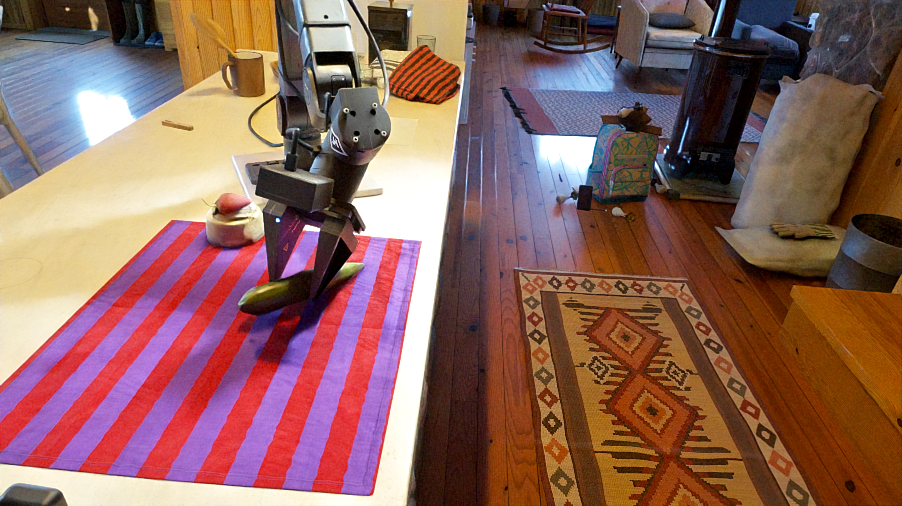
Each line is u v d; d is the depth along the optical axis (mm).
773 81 6151
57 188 930
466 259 2568
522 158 3690
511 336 2119
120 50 5412
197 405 555
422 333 674
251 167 995
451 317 2194
